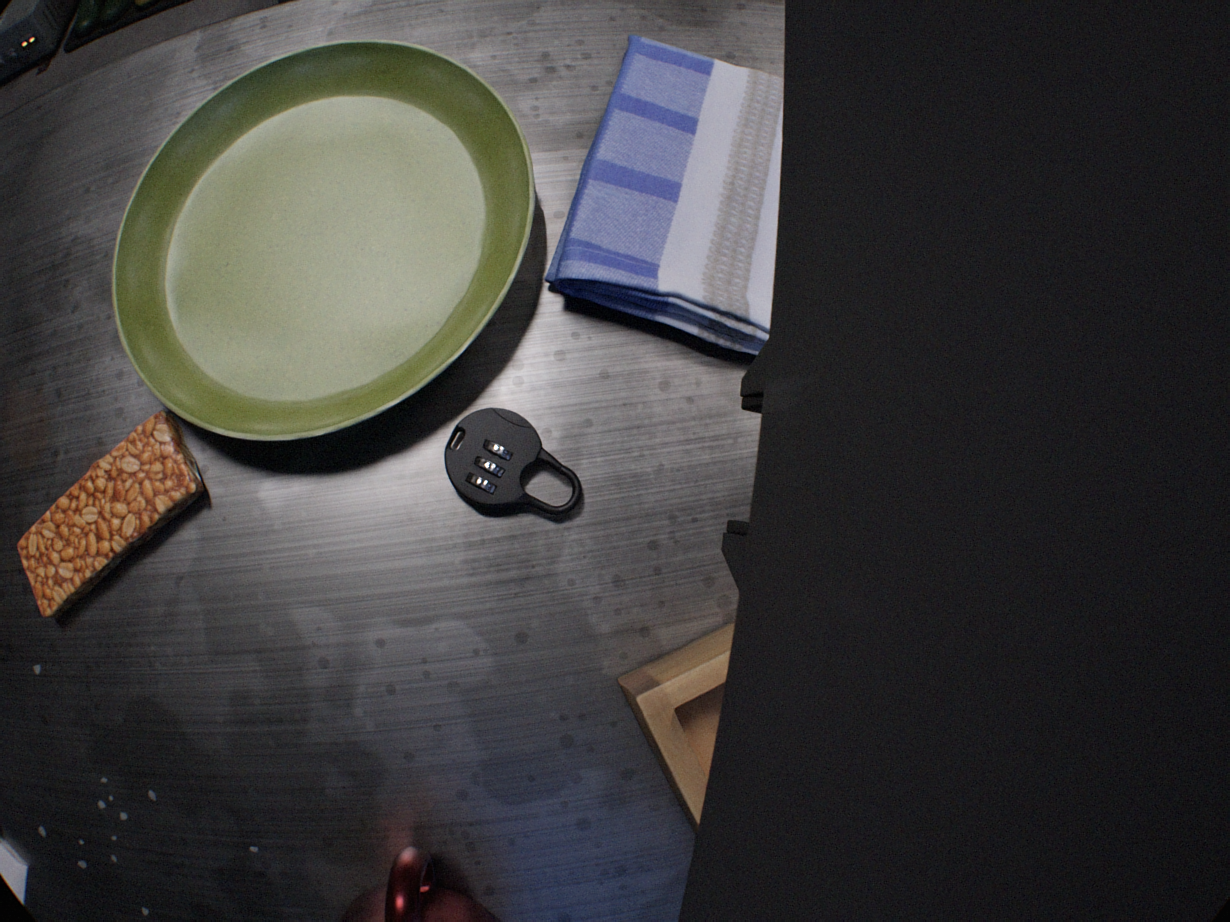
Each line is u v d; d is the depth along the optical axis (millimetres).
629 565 283
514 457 274
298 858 235
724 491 295
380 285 284
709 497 293
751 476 298
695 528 290
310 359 273
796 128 51
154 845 220
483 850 250
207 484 261
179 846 224
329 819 242
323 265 282
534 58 325
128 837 218
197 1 1257
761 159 316
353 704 255
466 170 300
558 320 298
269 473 267
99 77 287
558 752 264
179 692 241
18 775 208
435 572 271
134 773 227
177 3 1234
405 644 263
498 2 331
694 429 298
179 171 269
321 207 287
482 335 292
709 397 302
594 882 253
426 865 211
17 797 204
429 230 292
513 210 287
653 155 301
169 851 222
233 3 1268
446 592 270
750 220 308
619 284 279
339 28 314
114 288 240
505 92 318
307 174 289
